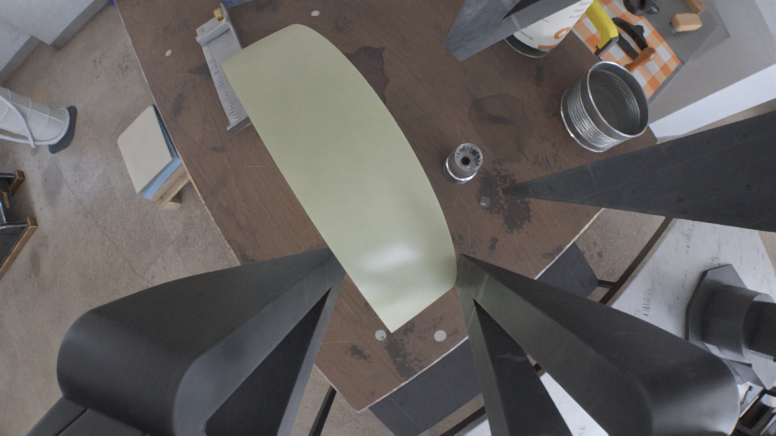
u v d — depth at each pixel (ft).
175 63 1.022
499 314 0.211
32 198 4.325
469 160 0.860
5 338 4.000
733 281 1.157
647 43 1.381
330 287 0.265
